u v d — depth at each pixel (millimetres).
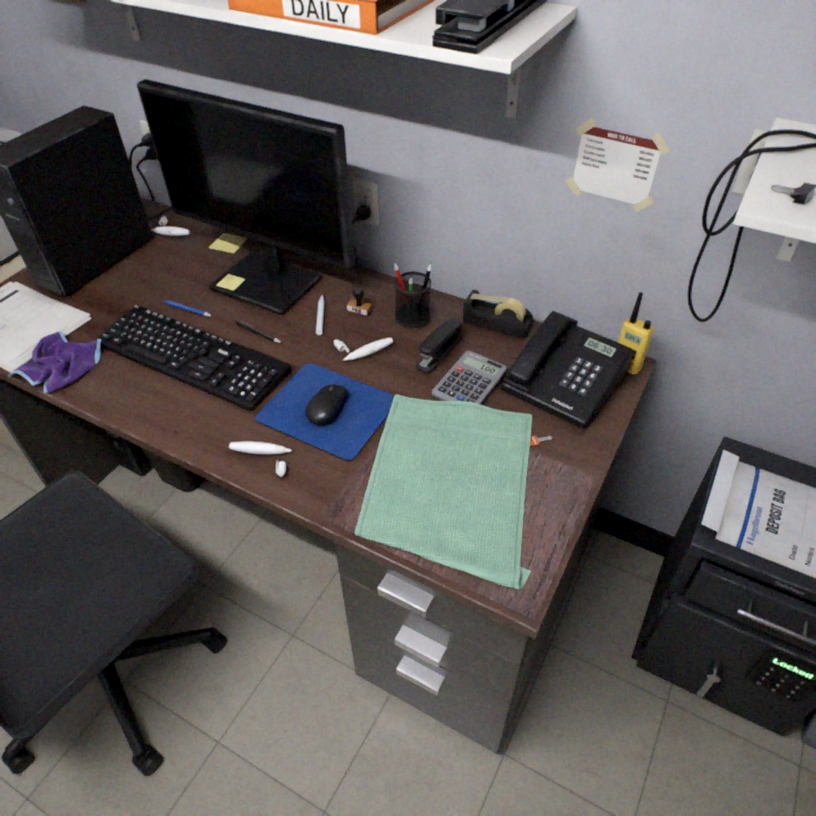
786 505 1397
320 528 1164
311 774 1565
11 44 1921
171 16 1582
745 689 1538
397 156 1523
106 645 1317
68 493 1562
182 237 1807
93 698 1694
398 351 1474
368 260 1777
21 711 1229
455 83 1345
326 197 1367
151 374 1434
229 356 1436
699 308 1398
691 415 1584
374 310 1575
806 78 1057
